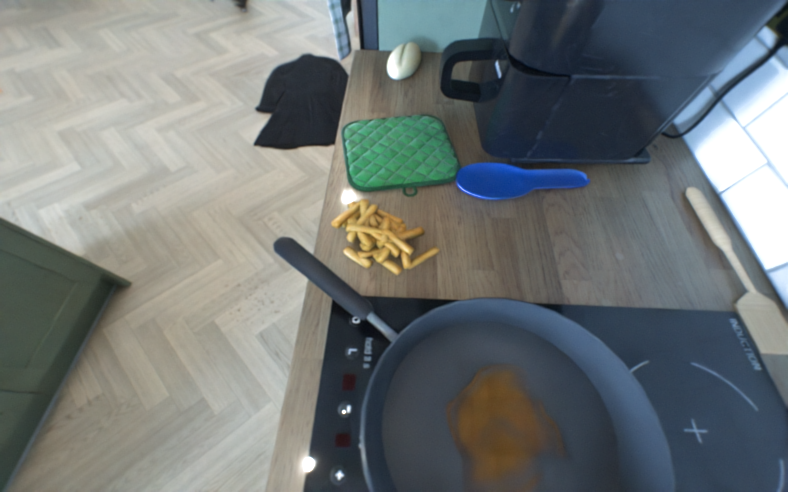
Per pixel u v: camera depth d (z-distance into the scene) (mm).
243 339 1279
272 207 1621
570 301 413
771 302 408
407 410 338
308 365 371
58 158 1787
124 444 1093
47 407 1138
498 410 338
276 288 1393
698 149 541
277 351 1256
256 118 1974
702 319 396
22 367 1006
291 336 1286
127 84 2144
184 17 2618
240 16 2633
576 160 518
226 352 1252
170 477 1047
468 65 690
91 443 1094
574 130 459
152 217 1583
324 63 2249
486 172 522
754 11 320
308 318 400
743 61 476
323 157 1805
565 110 429
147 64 2267
